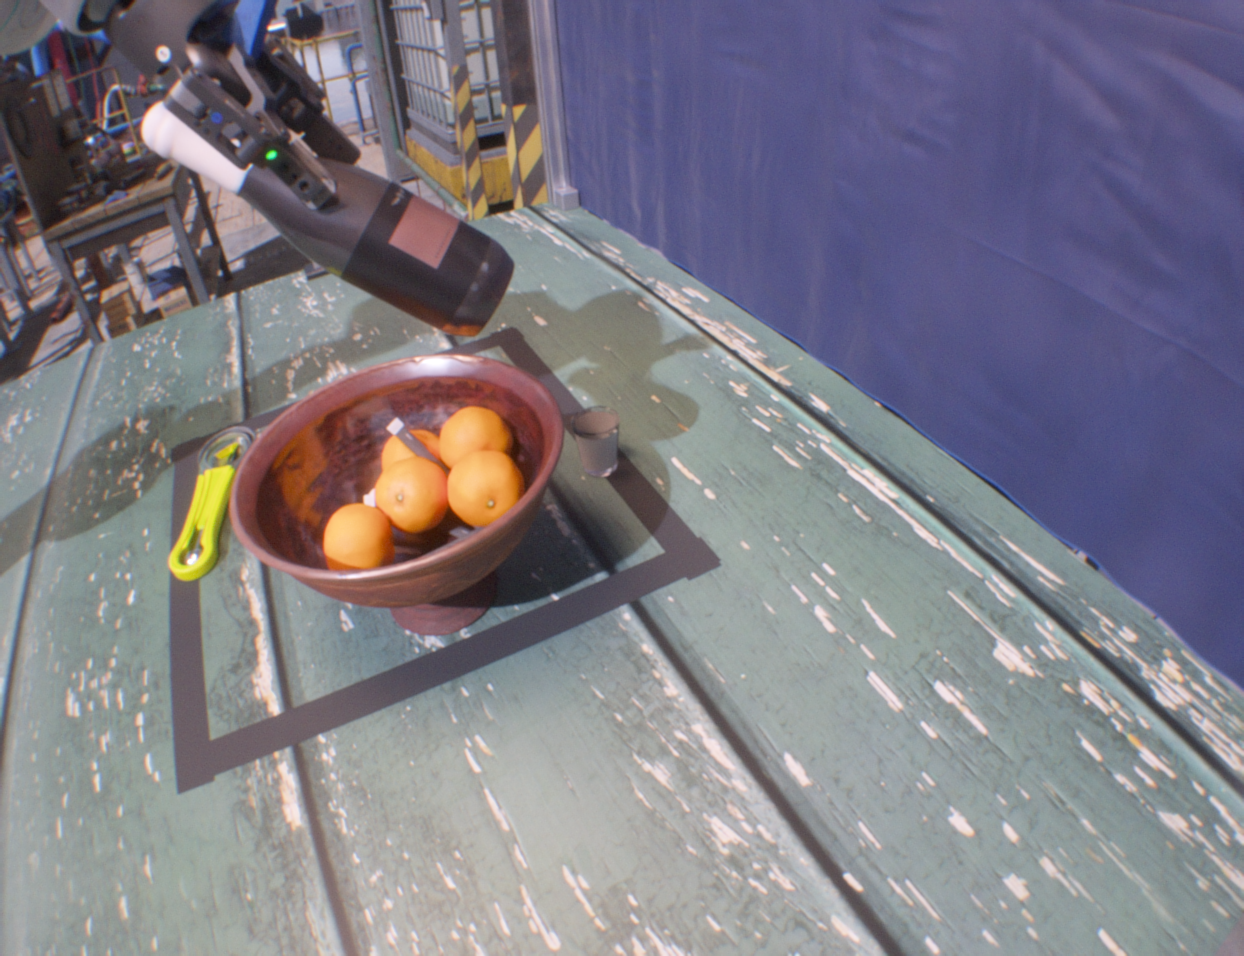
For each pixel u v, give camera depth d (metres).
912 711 0.492
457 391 0.601
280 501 0.518
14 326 3.655
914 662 0.525
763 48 0.732
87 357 1.043
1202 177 0.376
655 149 1.041
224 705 0.516
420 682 0.535
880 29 0.580
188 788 0.455
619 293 1.039
